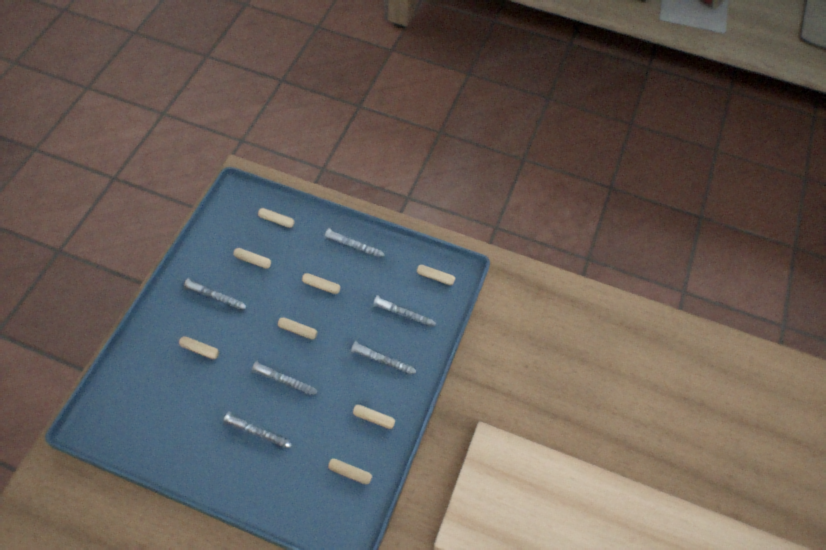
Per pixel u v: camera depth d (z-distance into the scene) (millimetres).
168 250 591
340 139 1771
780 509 517
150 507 502
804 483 527
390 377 553
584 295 598
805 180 1760
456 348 558
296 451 522
